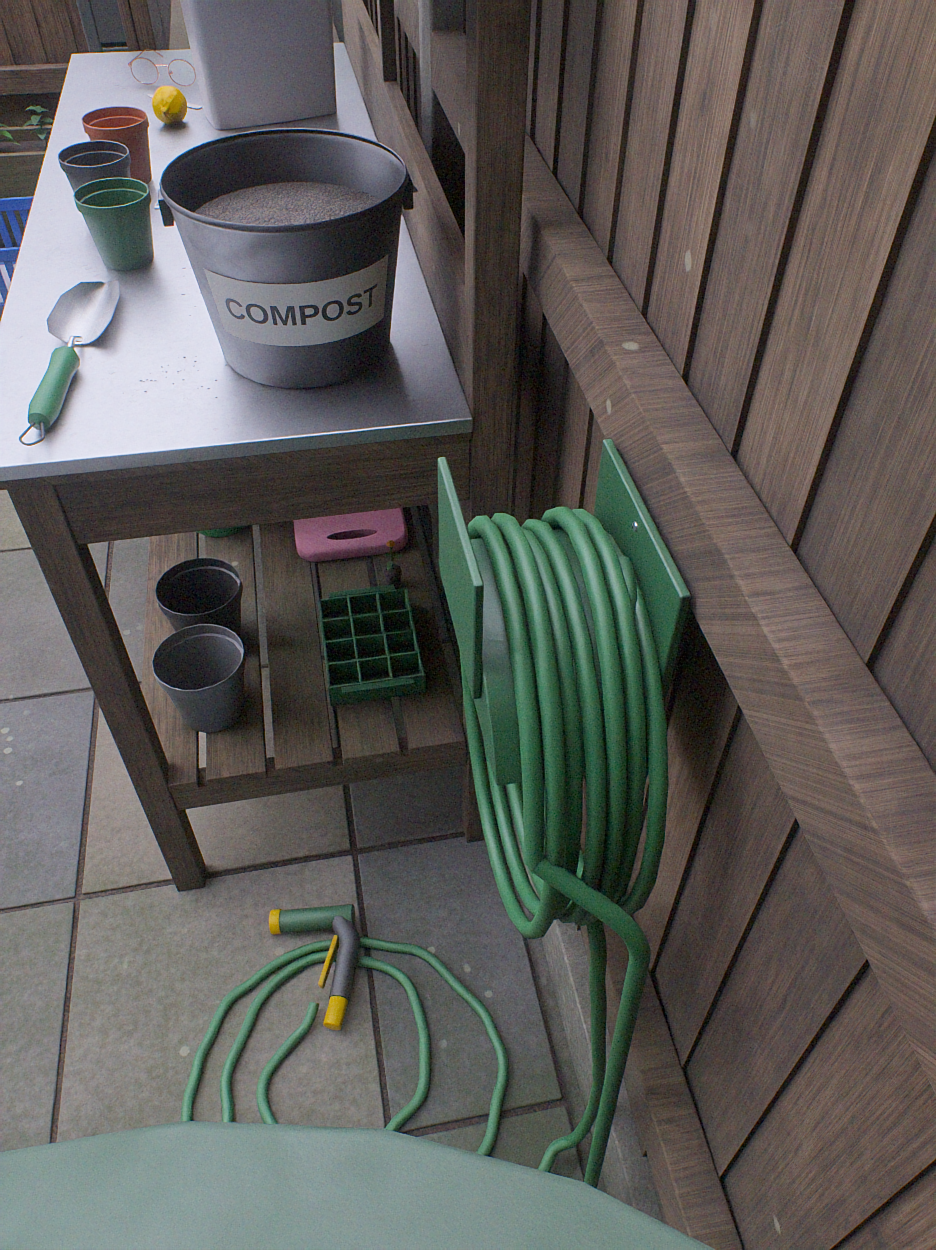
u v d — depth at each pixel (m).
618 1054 0.854
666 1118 0.924
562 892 0.718
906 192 0.440
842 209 0.496
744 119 0.589
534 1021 1.433
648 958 0.742
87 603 1.105
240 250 0.920
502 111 0.812
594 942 0.866
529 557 0.692
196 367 1.079
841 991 0.604
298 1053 1.400
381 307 1.031
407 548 1.731
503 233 0.887
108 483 1.002
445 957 1.501
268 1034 1.418
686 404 0.695
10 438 0.982
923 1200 0.553
